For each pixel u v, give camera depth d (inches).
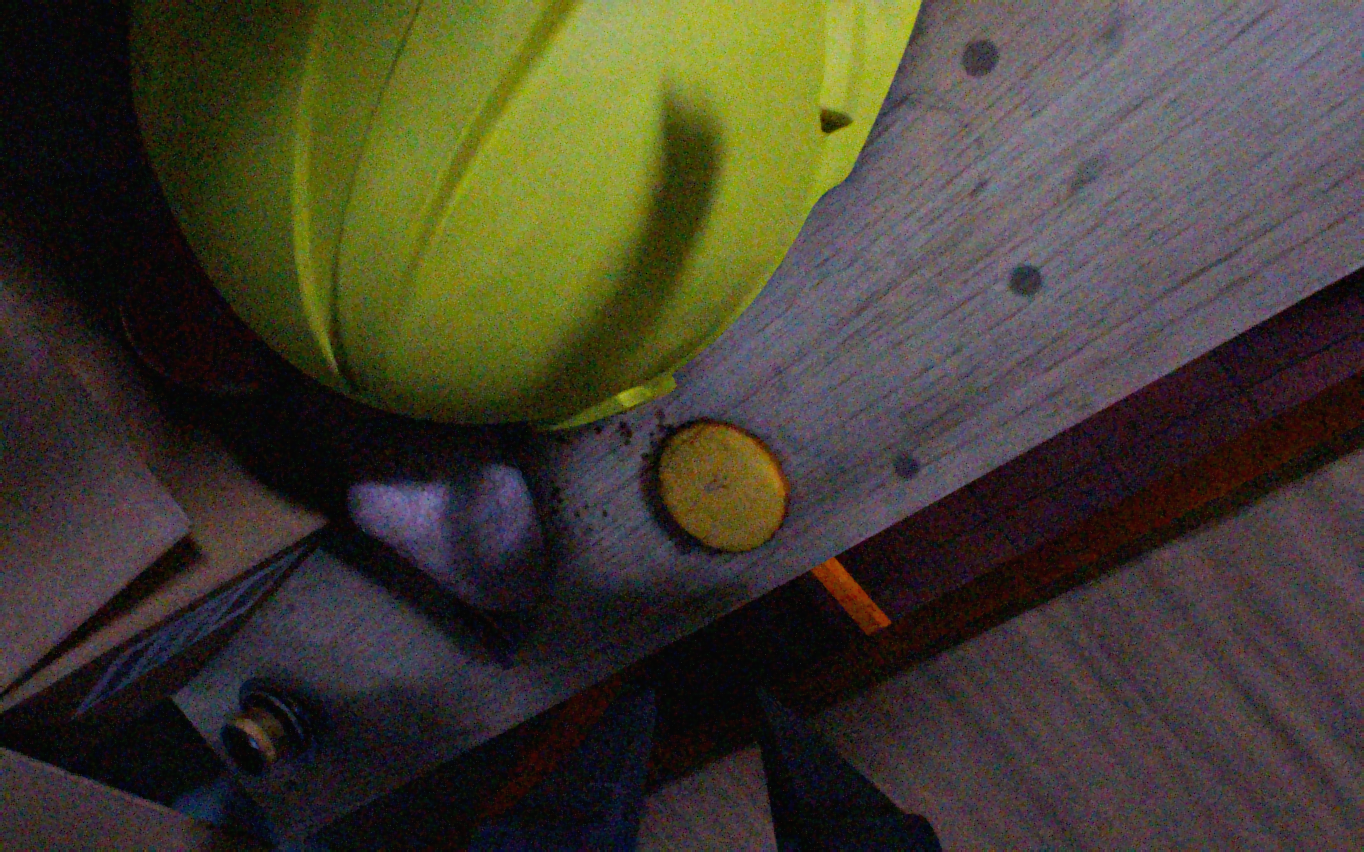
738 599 14.33
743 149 7.49
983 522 48.40
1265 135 8.76
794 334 12.06
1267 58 8.52
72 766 34.23
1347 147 8.49
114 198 18.06
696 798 14.69
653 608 15.30
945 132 10.17
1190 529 9.38
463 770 46.97
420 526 13.01
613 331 7.92
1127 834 11.07
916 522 50.23
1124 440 43.10
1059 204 9.89
